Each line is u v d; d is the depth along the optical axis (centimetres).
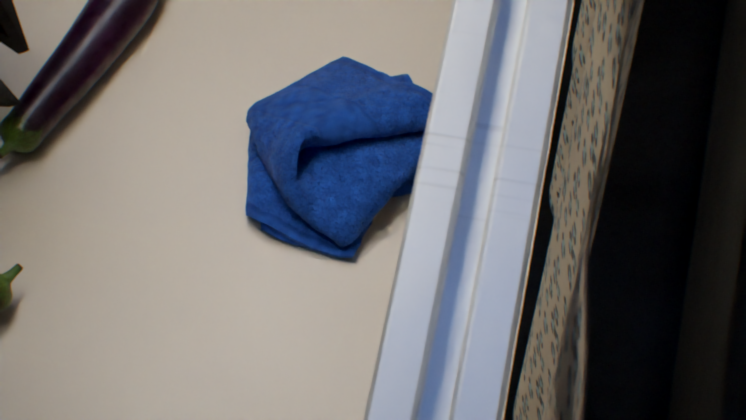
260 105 131.0
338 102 128.1
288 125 127.3
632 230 233.1
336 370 123.9
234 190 131.2
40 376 123.7
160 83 136.0
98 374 123.8
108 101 135.1
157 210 130.4
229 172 132.0
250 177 129.9
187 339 125.1
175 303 126.5
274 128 128.2
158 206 130.5
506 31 59.8
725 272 180.3
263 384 123.4
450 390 53.2
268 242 129.0
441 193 55.6
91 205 130.6
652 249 231.6
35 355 124.5
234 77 136.2
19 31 129.3
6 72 136.5
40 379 123.6
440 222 55.0
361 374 123.7
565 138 121.5
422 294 53.8
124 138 133.5
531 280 229.4
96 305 126.5
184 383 123.4
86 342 125.0
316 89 130.3
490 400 52.1
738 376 152.4
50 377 123.7
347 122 126.7
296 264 128.1
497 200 55.4
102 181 131.6
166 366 124.1
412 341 53.0
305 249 128.7
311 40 137.9
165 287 127.2
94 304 126.5
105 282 127.4
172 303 126.5
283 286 127.2
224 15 139.1
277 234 128.3
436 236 54.8
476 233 55.9
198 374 123.8
